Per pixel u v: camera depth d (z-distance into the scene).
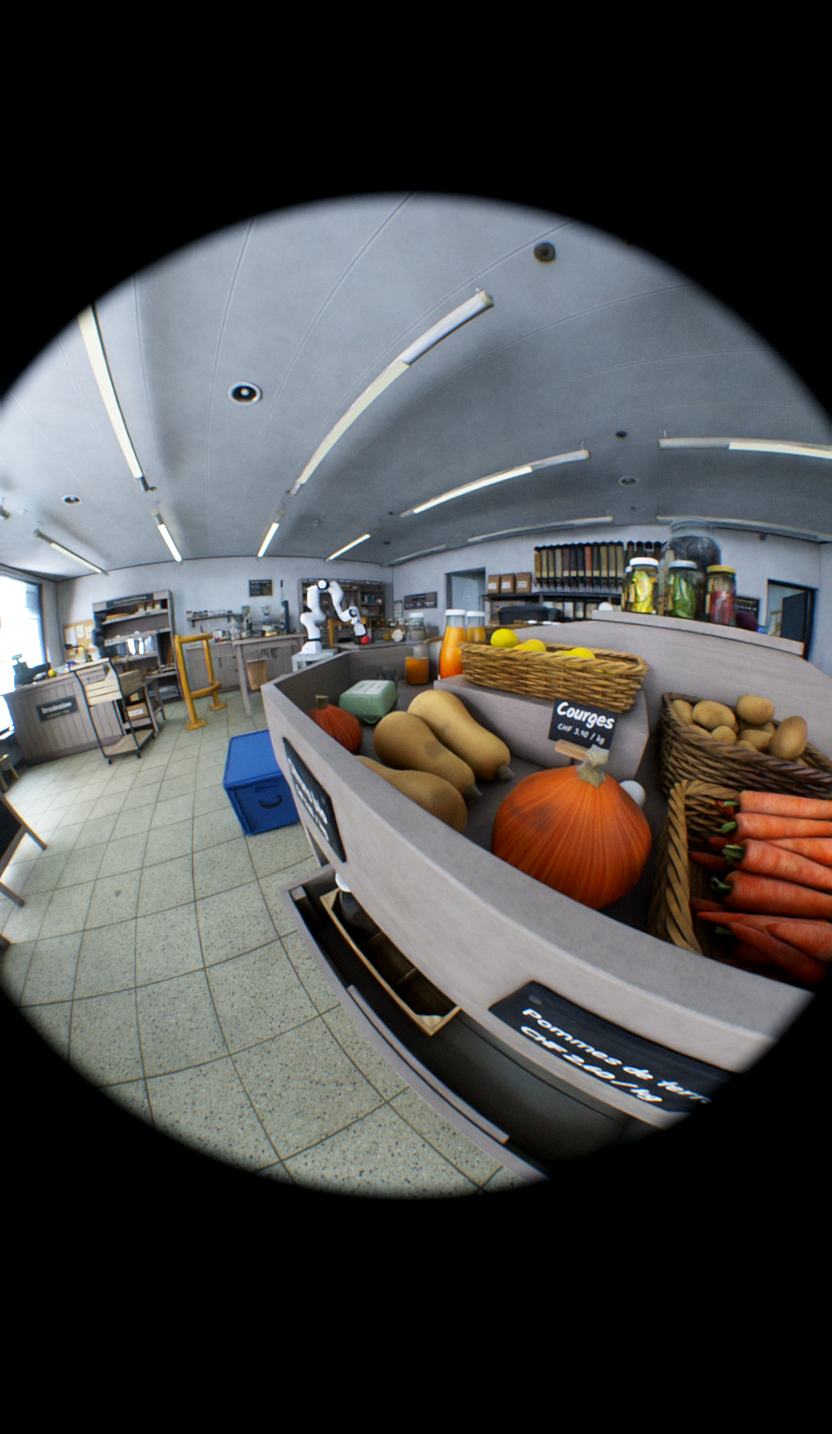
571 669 0.314
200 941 0.422
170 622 2.886
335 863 0.304
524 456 1.436
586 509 2.113
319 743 0.183
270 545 3.483
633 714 0.288
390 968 0.336
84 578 1.733
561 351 0.382
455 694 0.470
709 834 0.144
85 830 0.595
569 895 0.114
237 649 2.321
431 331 0.371
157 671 2.912
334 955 0.361
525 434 1.153
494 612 3.996
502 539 3.686
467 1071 0.120
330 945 0.384
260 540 3.160
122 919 0.336
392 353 0.552
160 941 0.350
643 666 0.255
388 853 0.111
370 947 0.367
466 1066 0.130
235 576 3.721
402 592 5.955
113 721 1.600
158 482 1.034
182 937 0.405
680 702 0.306
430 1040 0.187
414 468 1.796
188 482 1.235
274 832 1.022
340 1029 0.281
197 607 3.390
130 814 0.860
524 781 0.211
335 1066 0.176
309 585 4.737
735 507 0.771
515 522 2.946
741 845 0.068
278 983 0.379
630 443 0.856
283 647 4.191
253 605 4.107
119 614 2.269
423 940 0.112
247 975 0.374
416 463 1.710
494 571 3.988
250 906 0.623
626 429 0.746
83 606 1.847
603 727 0.241
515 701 0.375
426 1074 0.090
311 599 2.077
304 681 0.501
